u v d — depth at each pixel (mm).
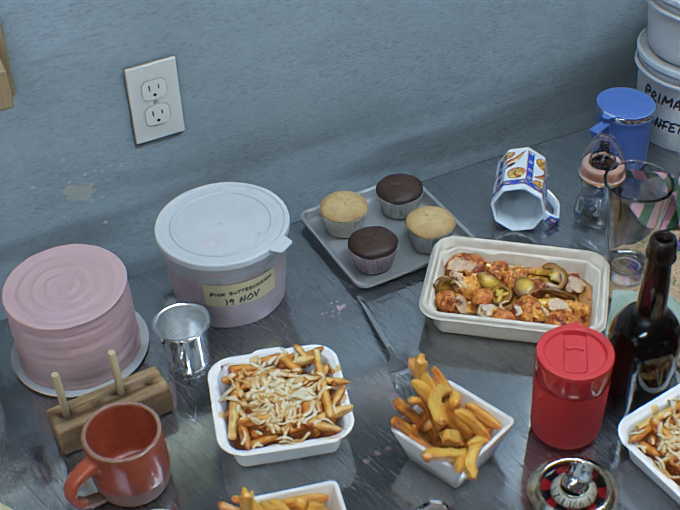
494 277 1437
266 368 1304
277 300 1450
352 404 1255
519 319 1394
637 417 1236
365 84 1631
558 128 1865
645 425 1228
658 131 1693
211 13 1449
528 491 1172
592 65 1818
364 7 1553
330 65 1584
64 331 1288
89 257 1385
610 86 1865
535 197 1597
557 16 1723
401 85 1662
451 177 1661
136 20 1405
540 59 1758
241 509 1090
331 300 1464
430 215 1516
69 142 1461
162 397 1301
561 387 1184
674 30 1582
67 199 1510
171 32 1438
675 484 1161
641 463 1216
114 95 1453
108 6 1375
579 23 1752
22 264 1375
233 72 1517
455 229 1556
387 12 1575
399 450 1267
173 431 1298
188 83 1494
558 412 1210
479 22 1660
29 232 1511
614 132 1611
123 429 1244
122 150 1507
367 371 1364
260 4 1475
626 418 1232
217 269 1352
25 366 1364
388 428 1293
